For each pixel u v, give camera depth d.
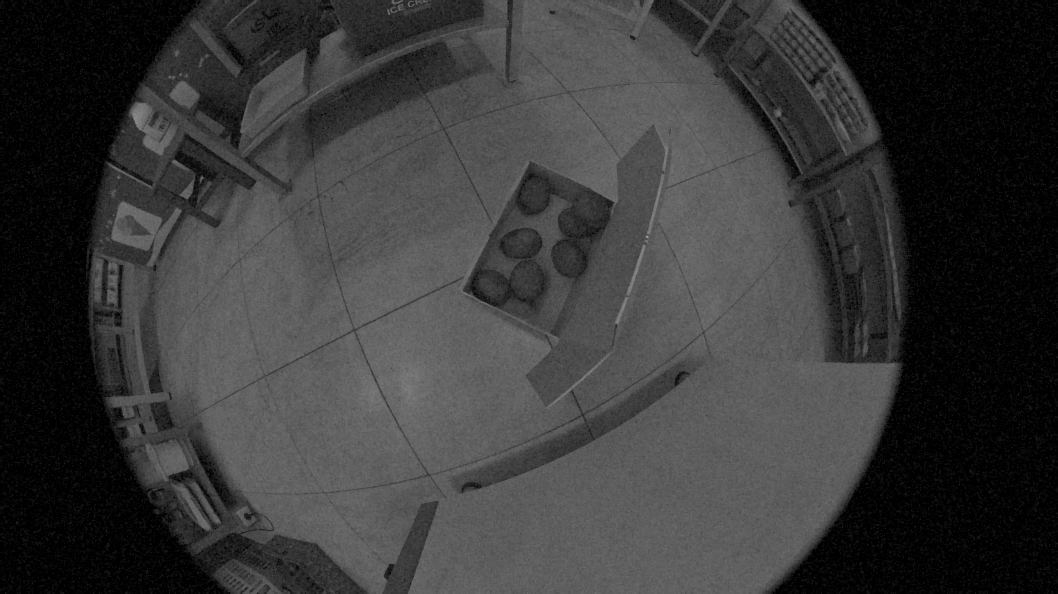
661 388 0.558
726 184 0.634
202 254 0.600
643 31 0.748
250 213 0.616
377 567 0.464
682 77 0.702
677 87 0.689
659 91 0.679
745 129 0.680
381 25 0.344
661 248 0.602
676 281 0.591
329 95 0.672
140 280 0.581
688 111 0.671
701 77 0.713
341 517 0.497
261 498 0.479
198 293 0.579
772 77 0.515
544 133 0.639
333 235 0.602
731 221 0.616
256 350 0.562
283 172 0.632
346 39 0.431
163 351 0.533
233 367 0.550
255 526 0.439
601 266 0.444
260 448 0.516
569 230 0.552
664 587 0.079
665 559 0.116
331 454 0.530
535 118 0.646
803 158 0.519
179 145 0.240
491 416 0.553
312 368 0.560
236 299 0.579
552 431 0.548
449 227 0.604
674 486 0.219
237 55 0.311
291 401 0.546
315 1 0.355
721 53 0.749
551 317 0.577
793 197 0.646
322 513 0.494
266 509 0.471
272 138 0.655
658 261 0.597
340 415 0.546
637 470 0.296
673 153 0.640
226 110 0.441
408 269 0.592
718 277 0.593
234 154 0.360
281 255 0.597
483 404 0.556
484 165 0.625
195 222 0.619
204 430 0.501
